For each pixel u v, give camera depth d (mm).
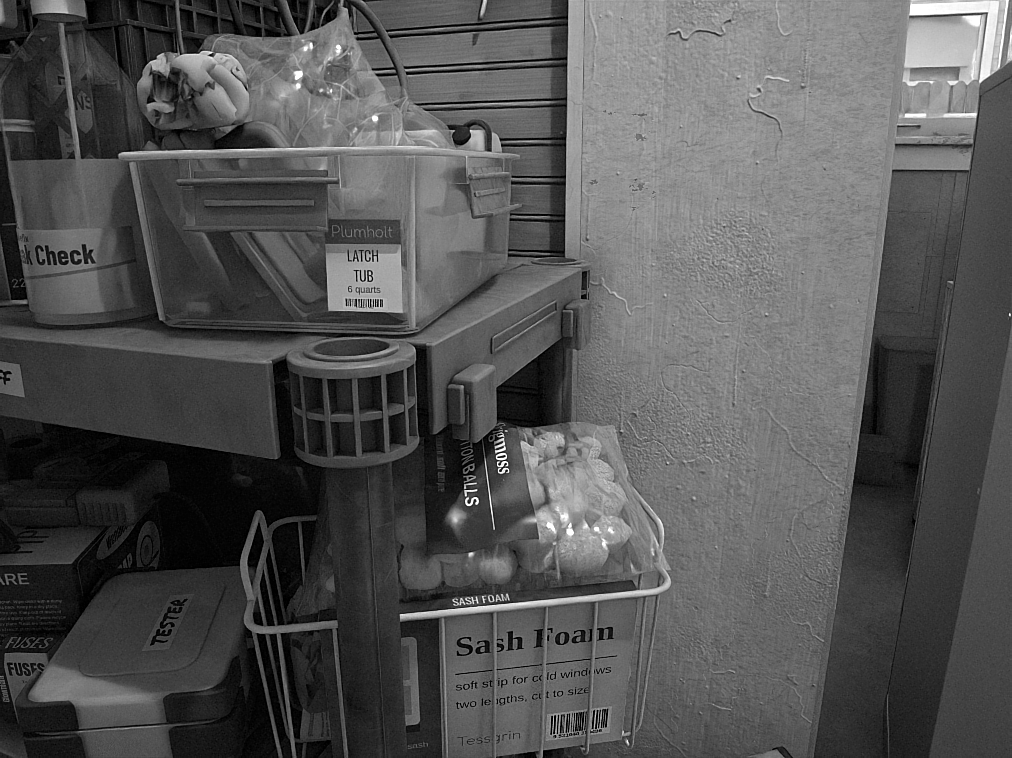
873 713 1440
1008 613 811
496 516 610
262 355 449
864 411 2866
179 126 481
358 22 959
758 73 783
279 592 712
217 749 581
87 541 724
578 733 650
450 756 636
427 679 599
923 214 2634
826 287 814
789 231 813
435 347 480
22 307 614
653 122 833
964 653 841
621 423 937
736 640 958
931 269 2675
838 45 751
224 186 468
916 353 2506
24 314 583
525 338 651
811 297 822
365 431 446
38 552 702
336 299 484
